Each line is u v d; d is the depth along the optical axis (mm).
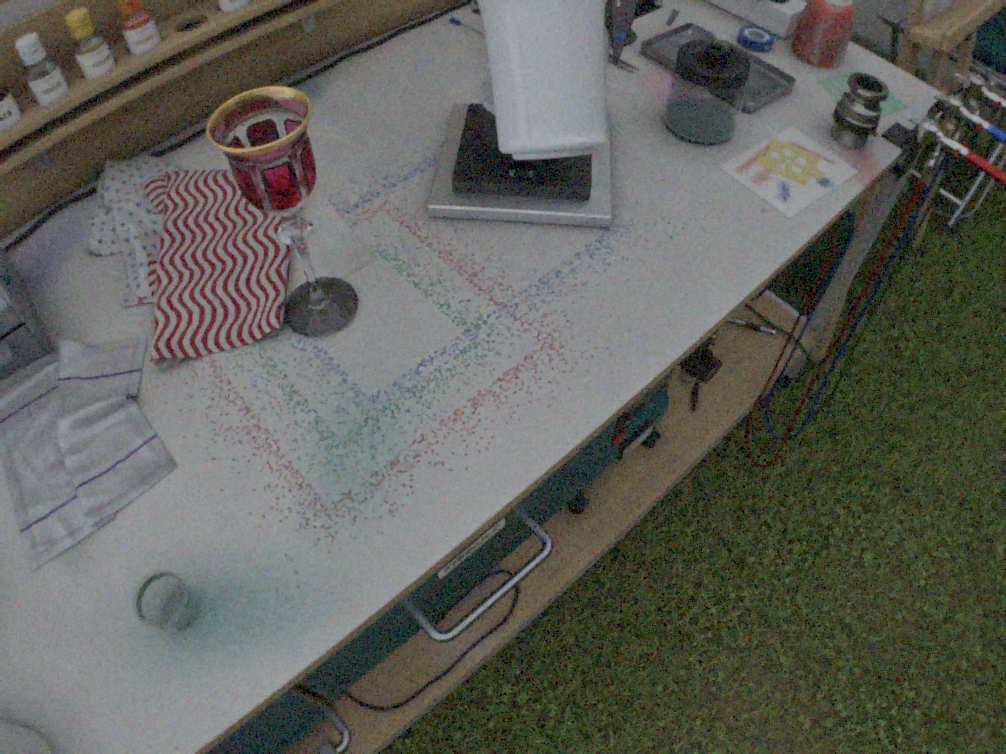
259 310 605
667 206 688
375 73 843
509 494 510
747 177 716
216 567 477
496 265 642
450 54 866
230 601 462
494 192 673
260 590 468
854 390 1439
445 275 636
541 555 573
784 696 1088
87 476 512
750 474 1337
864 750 1018
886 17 1472
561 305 614
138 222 661
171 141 776
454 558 517
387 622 507
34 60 554
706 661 1132
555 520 1084
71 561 475
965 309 1569
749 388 1221
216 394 564
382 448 534
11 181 657
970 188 1677
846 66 868
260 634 449
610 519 1083
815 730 1049
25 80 599
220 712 417
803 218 680
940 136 643
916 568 1203
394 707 915
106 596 461
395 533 493
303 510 504
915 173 1769
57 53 607
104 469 520
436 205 668
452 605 999
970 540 1231
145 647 440
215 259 634
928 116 681
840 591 1192
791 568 1218
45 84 575
